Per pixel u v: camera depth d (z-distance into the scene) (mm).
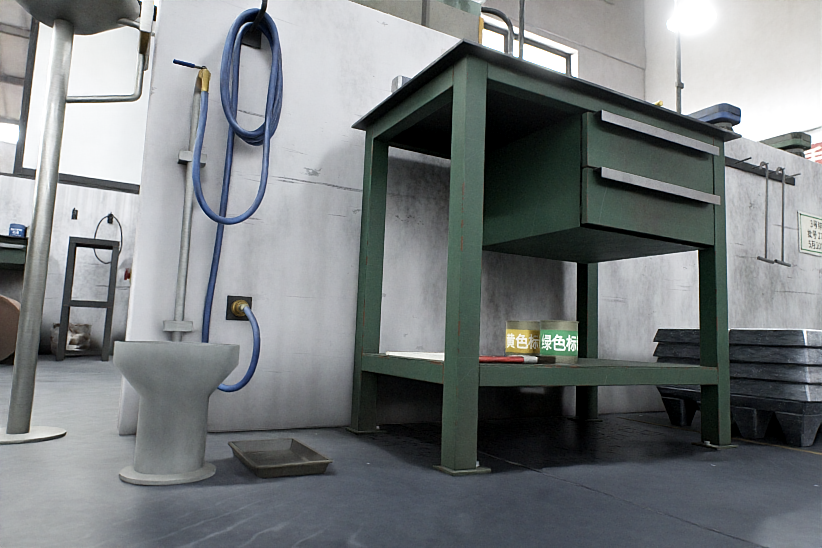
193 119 1348
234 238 1410
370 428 1430
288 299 1465
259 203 1343
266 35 1448
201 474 927
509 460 1170
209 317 1352
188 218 1323
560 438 1463
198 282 1361
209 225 1383
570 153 1307
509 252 1672
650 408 2101
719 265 1468
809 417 1469
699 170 1458
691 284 2276
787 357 1494
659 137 1346
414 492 901
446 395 1076
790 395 1478
